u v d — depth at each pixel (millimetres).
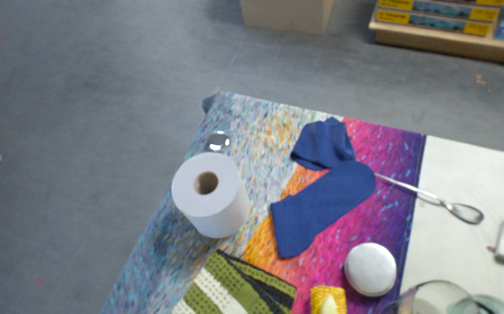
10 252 1520
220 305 512
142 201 1558
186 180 533
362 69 1766
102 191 1612
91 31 2220
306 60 1850
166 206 625
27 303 1397
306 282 531
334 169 615
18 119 1918
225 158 543
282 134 672
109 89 1937
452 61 1715
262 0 1853
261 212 597
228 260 541
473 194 566
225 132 687
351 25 1933
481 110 1557
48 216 1585
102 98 1910
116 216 1538
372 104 1652
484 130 1506
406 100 1637
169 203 628
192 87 1863
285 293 516
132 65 2010
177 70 1942
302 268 542
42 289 1417
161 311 540
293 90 1760
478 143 1480
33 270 1464
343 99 1689
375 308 502
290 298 513
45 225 1563
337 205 583
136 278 570
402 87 1677
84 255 1467
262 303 496
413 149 618
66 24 2295
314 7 1790
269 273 538
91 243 1490
